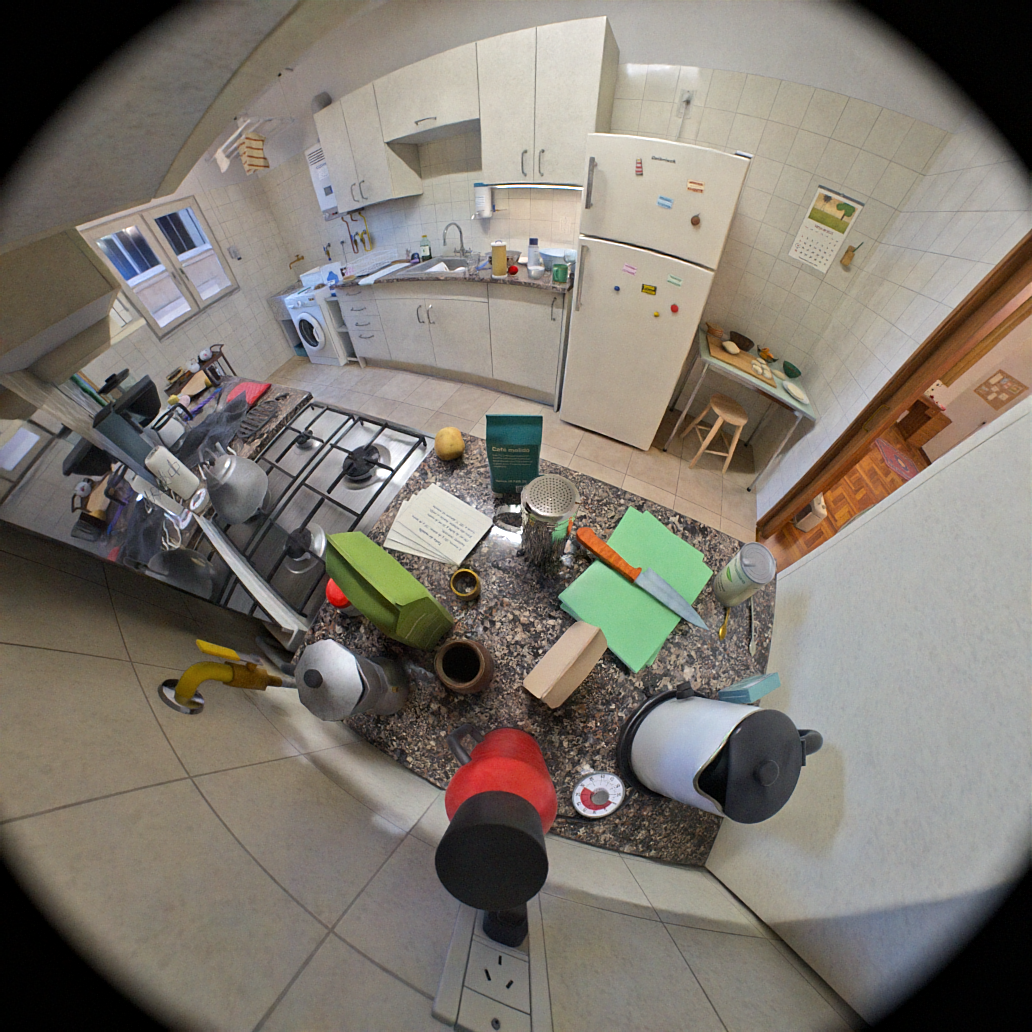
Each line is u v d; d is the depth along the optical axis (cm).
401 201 136.9
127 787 5.8
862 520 28.0
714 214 60.6
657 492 168.8
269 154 101.6
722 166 45.7
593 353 142.2
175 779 8.5
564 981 6.9
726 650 42.3
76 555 14.1
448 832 10.4
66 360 31.4
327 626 44.9
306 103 71.9
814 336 106.1
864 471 190.3
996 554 8.7
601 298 114.5
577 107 56.2
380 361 234.3
